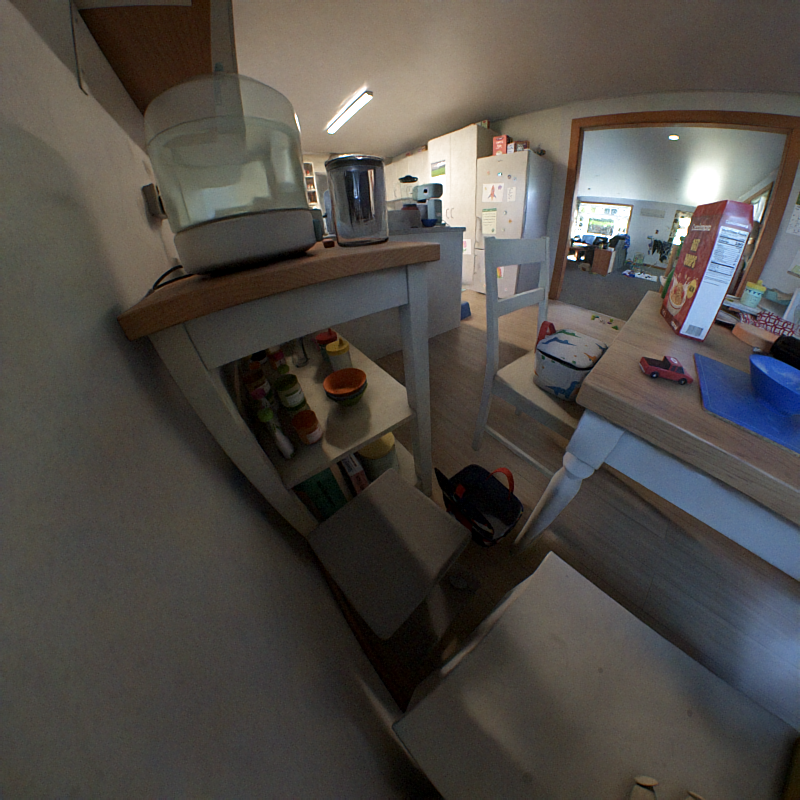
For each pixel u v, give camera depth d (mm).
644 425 246
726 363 316
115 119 199
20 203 64
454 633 515
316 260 298
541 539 728
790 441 155
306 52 1089
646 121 1420
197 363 258
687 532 630
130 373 195
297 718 126
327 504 623
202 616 131
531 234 2516
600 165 3818
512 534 755
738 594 403
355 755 132
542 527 514
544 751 134
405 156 3956
